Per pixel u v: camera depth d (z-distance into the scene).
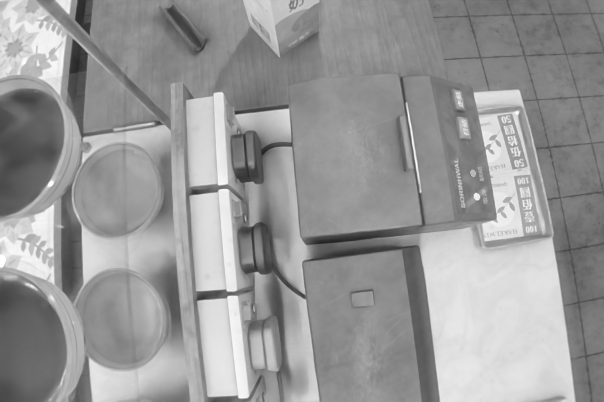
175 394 0.433
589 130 1.419
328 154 0.347
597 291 1.298
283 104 0.500
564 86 1.456
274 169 0.483
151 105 0.392
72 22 0.245
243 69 0.511
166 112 0.501
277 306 0.452
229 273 0.320
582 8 1.529
